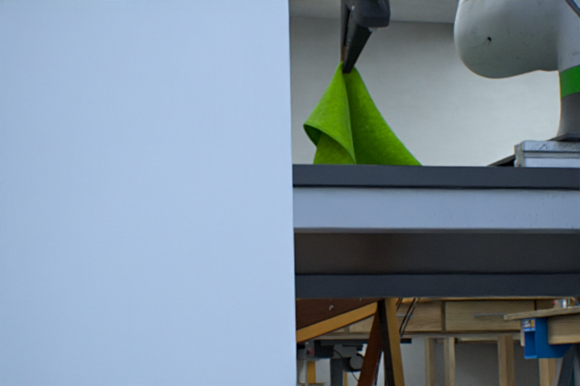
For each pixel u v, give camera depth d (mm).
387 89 9996
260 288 528
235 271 524
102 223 506
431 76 10092
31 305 491
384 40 10039
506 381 6271
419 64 10082
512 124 10200
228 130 530
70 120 506
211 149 527
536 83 10290
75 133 506
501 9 1749
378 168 1468
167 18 526
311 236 1975
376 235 1981
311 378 9449
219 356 517
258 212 531
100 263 503
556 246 2218
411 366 9769
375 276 2752
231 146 530
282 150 539
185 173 521
